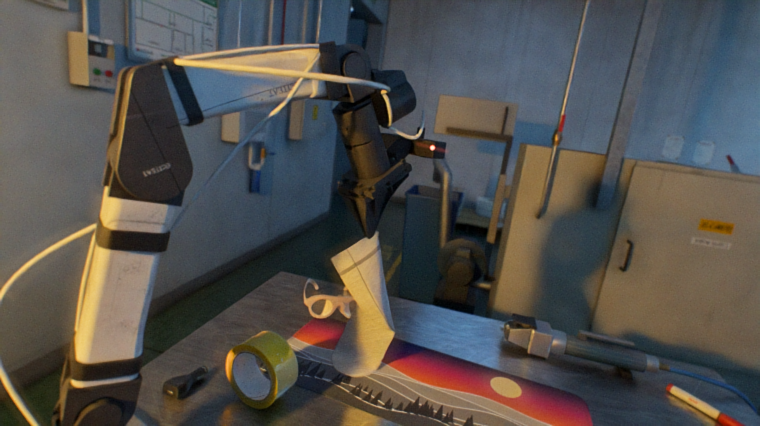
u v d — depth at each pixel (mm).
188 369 667
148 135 356
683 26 4945
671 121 5166
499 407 676
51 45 1494
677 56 5018
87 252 1788
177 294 2416
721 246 1800
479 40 5515
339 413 616
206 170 2479
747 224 1761
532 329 843
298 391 651
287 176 3564
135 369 411
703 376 804
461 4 5483
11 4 1351
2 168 1410
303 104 3317
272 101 444
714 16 4854
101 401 397
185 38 2114
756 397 1900
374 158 554
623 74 5192
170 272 2328
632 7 5031
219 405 599
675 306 1893
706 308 1863
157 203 386
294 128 3372
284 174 3501
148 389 611
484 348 857
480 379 745
